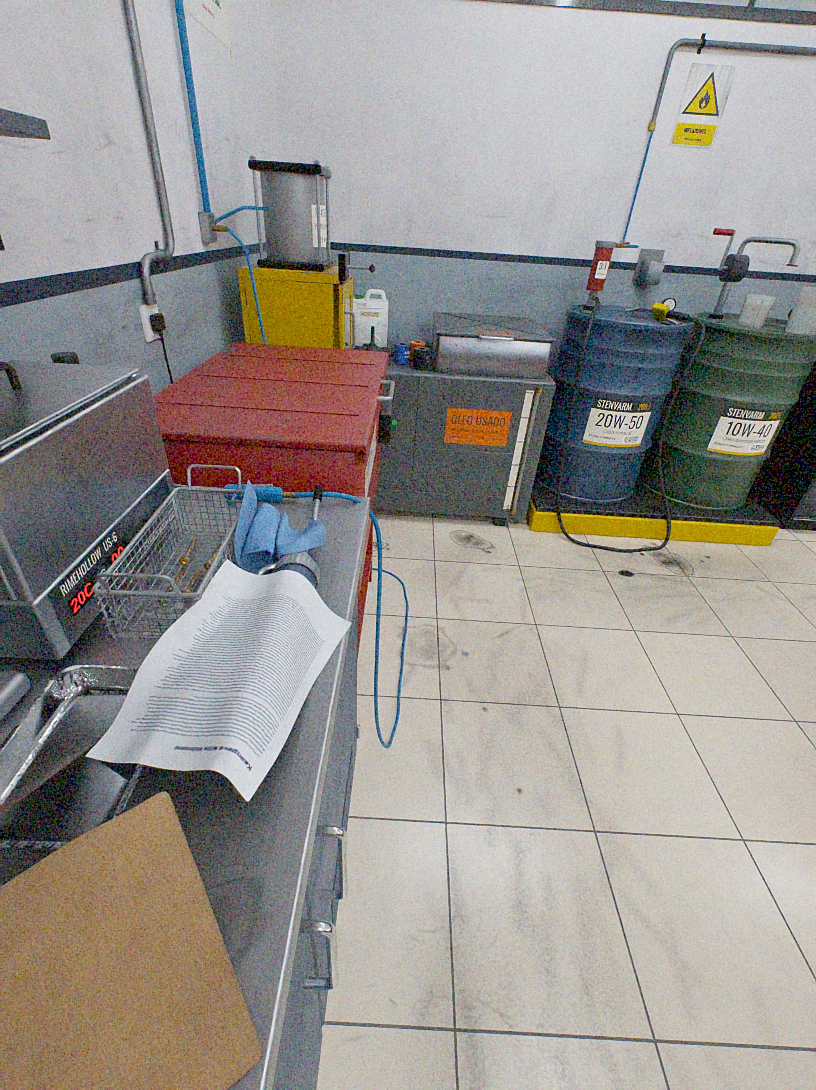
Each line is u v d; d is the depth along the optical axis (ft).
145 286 3.977
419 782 4.661
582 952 3.637
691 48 6.873
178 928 1.209
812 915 3.924
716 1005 3.430
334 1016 3.271
